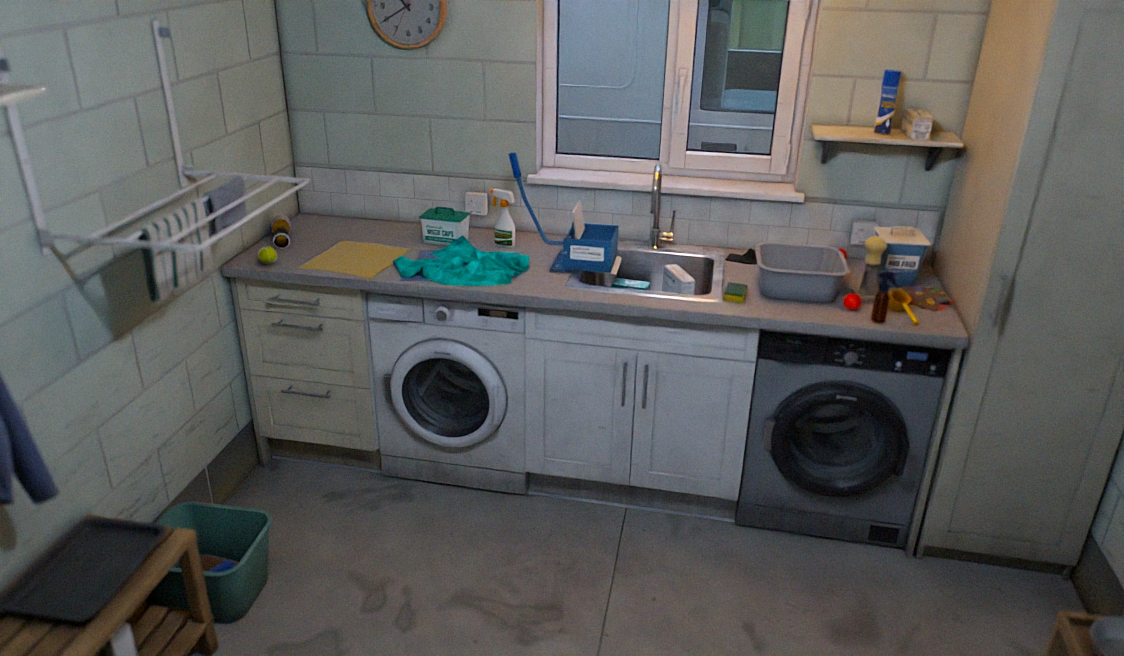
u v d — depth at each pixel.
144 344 2.687
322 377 3.225
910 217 3.091
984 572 2.961
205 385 3.044
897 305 2.748
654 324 2.855
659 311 2.779
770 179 3.260
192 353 2.951
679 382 2.928
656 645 2.649
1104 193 2.378
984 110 2.721
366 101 3.344
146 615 2.563
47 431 2.318
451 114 3.295
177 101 2.732
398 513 3.216
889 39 2.867
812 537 3.116
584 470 3.155
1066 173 2.376
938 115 2.935
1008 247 2.485
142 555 2.292
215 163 2.972
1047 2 2.265
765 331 2.812
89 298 2.427
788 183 3.251
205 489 3.109
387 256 3.162
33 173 2.184
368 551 3.024
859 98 2.965
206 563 2.847
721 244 3.282
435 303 3.018
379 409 3.270
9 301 2.148
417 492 3.333
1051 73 2.273
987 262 2.552
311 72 3.341
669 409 2.980
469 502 3.280
